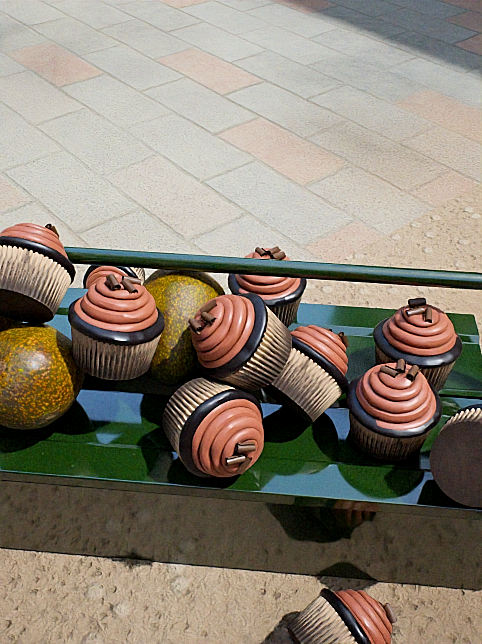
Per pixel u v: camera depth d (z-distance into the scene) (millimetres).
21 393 451
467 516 463
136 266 511
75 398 490
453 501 464
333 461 493
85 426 515
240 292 566
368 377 481
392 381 466
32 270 457
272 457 494
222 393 447
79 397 537
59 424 516
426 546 493
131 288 453
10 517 516
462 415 450
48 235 477
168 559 537
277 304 559
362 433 482
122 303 449
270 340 463
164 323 477
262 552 518
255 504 477
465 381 551
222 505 482
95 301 450
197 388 462
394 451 480
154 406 531
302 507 475
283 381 477
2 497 499
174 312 498
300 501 468
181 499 481
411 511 465
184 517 496
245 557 525
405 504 462
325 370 478
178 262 506
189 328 499
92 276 724
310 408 481
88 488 482
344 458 496
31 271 456
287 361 482
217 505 482
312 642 443
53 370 460
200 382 470
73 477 474
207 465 444
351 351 575
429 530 480
